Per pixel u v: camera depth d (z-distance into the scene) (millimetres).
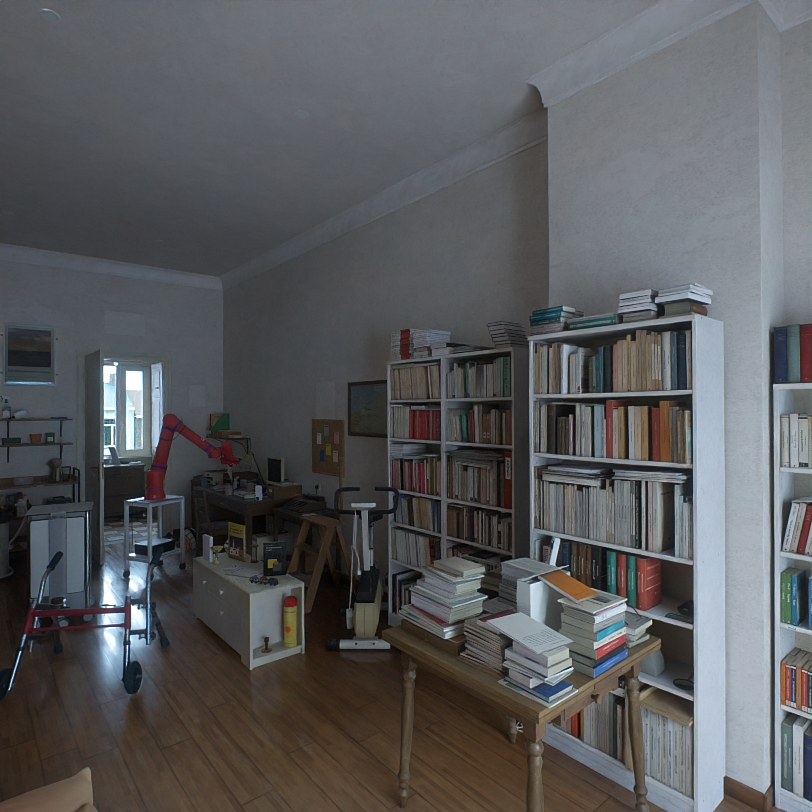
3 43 2639
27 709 2908
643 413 2242
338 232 5135
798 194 2314
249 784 2324
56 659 3499
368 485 4782
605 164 2693
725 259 2267
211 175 4159
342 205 4787
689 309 2122
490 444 3285
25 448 5998
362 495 4854
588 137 2767
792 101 2329
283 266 6062
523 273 3460
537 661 1687
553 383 2583
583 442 2460
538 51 2728
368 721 2797
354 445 4954
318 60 2793
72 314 6302
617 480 2333
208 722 2790
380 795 2256
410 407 3908
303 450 5698
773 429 2245
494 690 1725
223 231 5466
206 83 2984
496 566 3255
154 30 2561
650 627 2479
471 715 2849
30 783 2326
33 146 3678
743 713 2209
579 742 2460
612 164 2664
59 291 6219
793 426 2136
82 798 1719
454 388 3536
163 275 6940
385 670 3348
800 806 2106
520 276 3479
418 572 4138
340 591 4816
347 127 3462
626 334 2503
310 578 4466
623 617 1919
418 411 3821
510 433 3177
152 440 8142
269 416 6333
